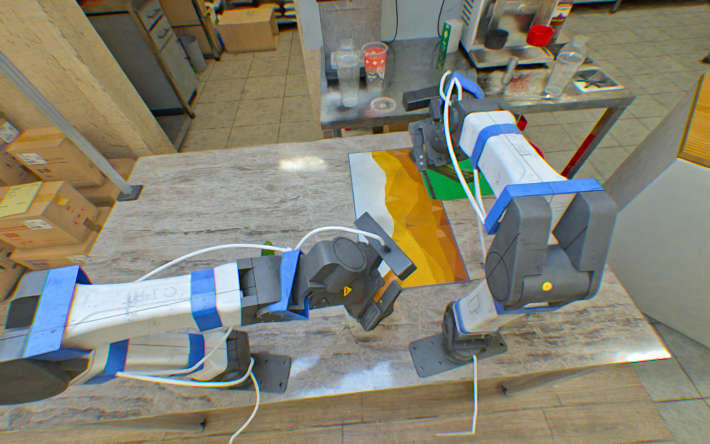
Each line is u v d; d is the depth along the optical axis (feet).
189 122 8.057
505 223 0.984
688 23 10.580
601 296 2.249
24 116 5.598
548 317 2.173
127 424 2.704
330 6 3.791
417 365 1.989
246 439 3.872
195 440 3.890
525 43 4.339
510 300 0.995
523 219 0.892
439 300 2.286
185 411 1.926
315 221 2.801
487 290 1.314
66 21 4.374
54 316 0.916
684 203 3.345
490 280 1.127
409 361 2.037
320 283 1.259
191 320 1.118
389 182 3.054
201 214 2.915
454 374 1.977
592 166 6.555
